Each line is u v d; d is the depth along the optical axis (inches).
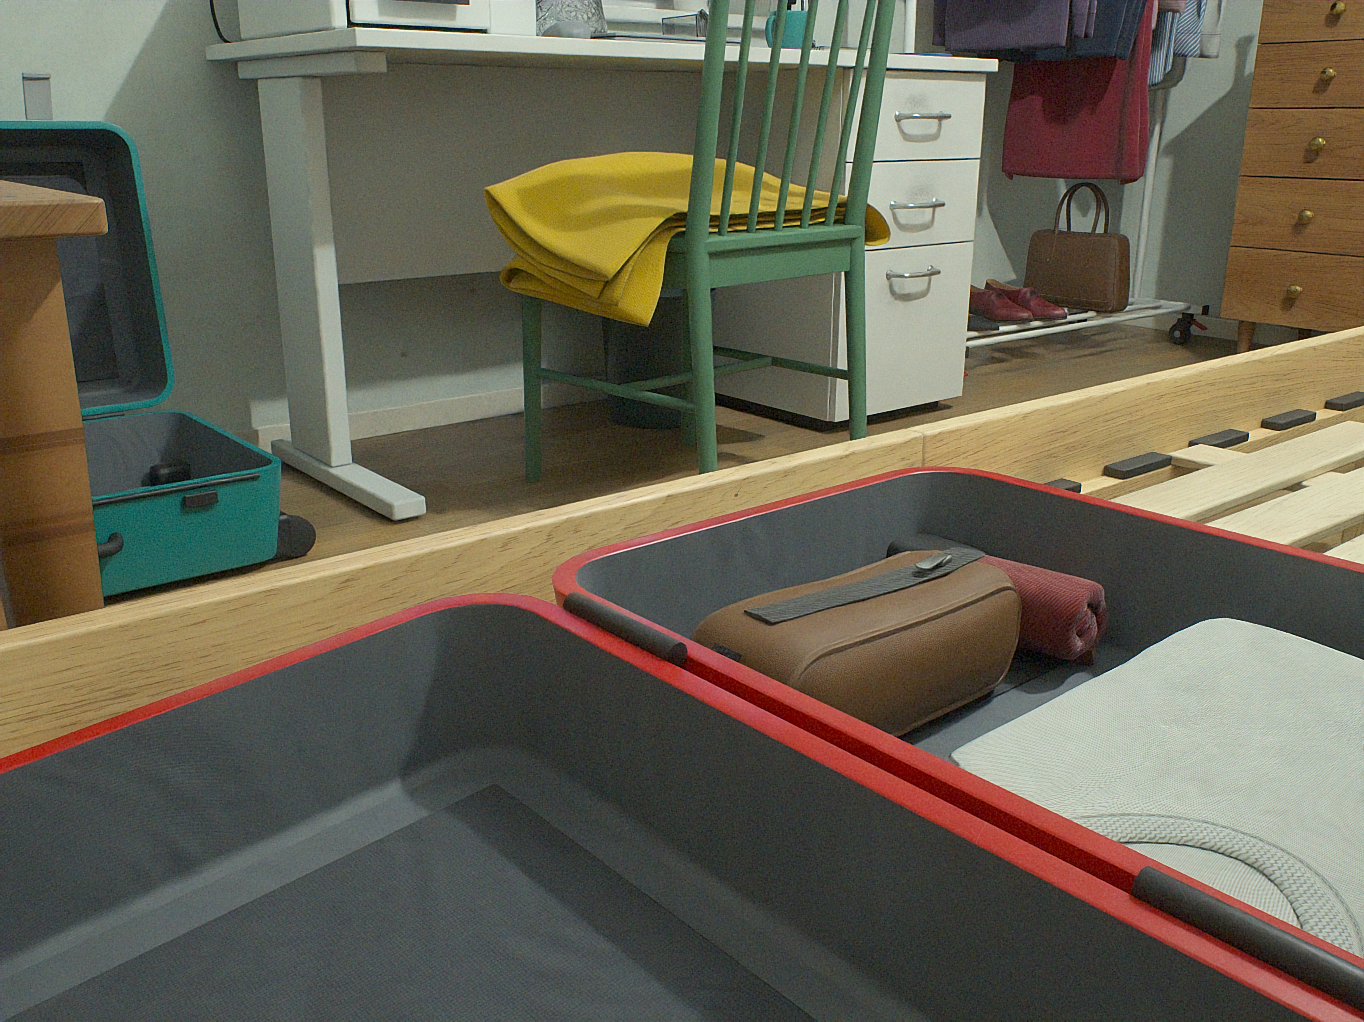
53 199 25.91
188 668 27.70
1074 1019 15.01
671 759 20.62
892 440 41.42
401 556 30.49
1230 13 136.88
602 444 96.53
